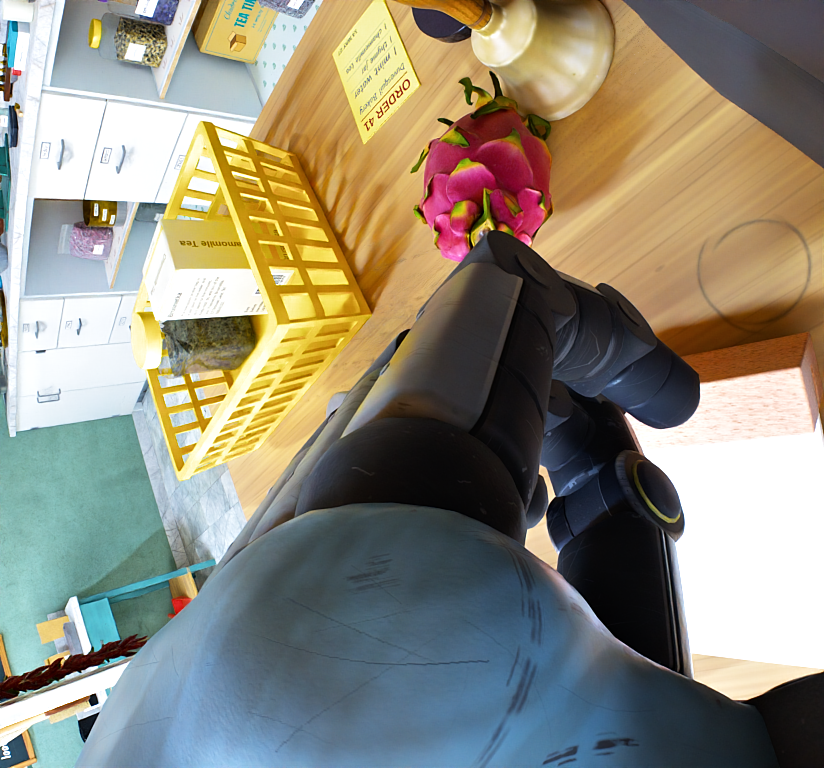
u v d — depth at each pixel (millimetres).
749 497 239
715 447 246
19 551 2802
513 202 257
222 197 523
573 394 162
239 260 481
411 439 53
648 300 287
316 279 504
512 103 307
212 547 3006
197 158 470
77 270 2294
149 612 3090
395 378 64
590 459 147
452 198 262
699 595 267
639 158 279
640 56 268
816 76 99
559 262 324
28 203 1688
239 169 441
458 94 362
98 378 2966
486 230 244
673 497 137
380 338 452
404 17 389
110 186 1779
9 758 2289
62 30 1474
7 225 1858
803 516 222
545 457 151
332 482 52
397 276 429
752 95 177
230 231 493
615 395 137
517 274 97
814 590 223
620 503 133
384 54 407
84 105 1445
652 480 136
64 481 3141
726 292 256
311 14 1611
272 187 536
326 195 484
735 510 245
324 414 525
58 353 2555
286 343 412
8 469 2962
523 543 55
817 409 207
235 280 488
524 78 286
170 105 1614
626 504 132
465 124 281
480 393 63
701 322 267
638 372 130
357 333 473
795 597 230
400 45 393
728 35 136
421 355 67
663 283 279
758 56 133
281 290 397
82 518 3109
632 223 287
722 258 255
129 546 3207
